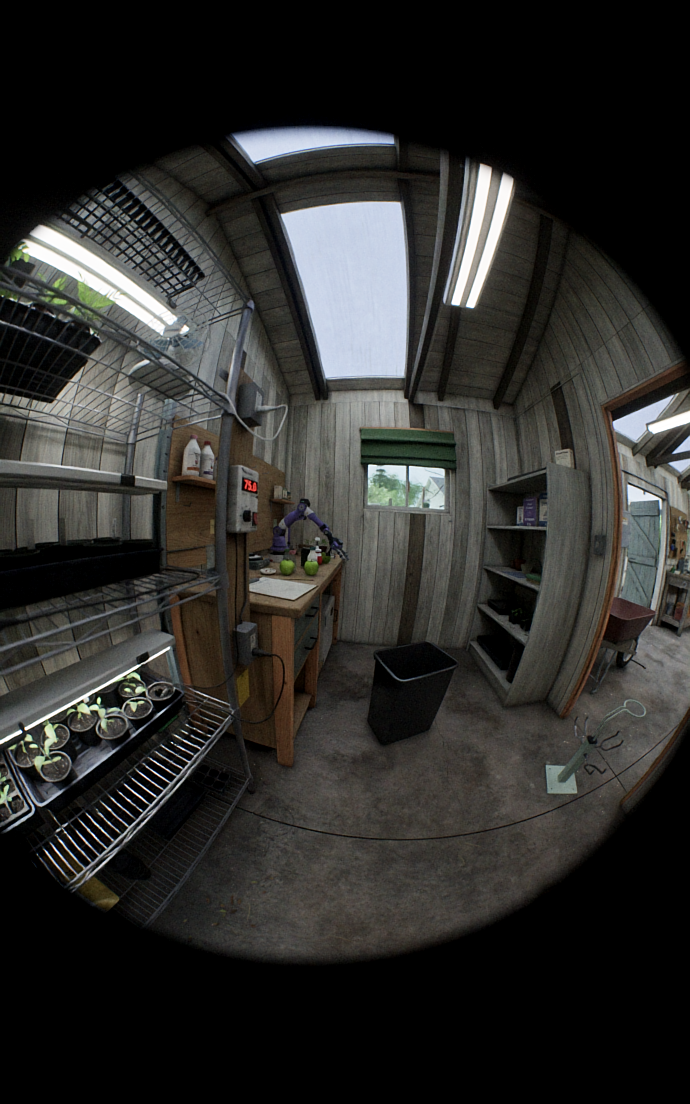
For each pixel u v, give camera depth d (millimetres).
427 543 1927
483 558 1761
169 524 880
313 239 673
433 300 666
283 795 659
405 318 1178
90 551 344
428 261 665
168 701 506
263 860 333
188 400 884
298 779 753
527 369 1129
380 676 1040
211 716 916
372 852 365
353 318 1274
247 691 728
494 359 1206
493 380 1399
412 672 1198
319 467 2108
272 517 1936
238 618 678
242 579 697
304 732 1068
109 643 600
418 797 594
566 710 702
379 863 310
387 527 2006
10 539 283
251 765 811
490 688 1256
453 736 919
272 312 1251
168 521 873
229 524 588
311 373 1744
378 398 1898
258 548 1722
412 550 1967
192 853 296
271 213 435
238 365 496
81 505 504
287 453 2171
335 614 2106
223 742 931
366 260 789
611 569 614
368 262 802
